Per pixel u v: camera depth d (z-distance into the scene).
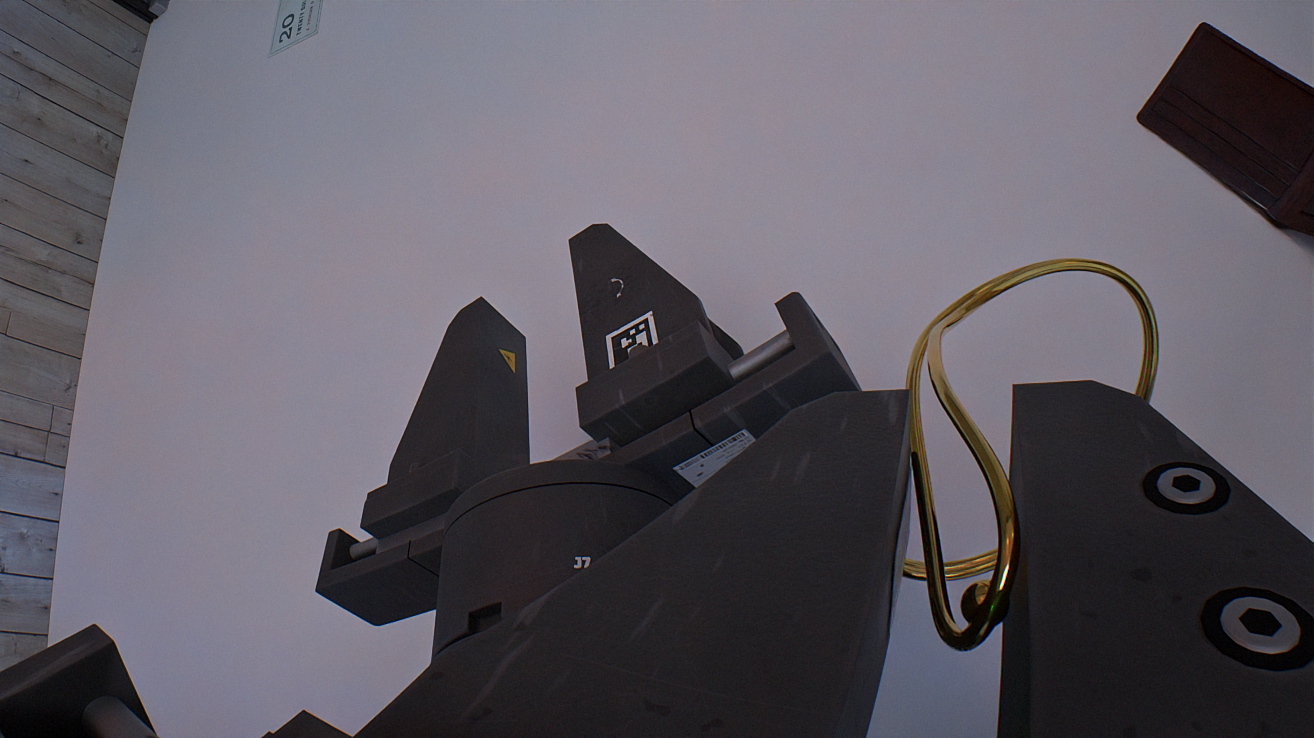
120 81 0.834
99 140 0.773
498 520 0.130
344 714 0.294
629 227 0.345
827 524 0.055
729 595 0.051
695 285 0.307
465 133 0.452
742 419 0.129
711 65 0.356
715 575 0.054
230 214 0.582
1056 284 0.200
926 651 0.168
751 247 0.297
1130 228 0.187
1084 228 0.200
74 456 0.568
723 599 0.050
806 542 0.054
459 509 0.142
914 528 0.195
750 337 0.278
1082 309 0.189
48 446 0.567
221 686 0.348
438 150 0.460
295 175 0.548
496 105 0.446
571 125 0.400
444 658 0.052
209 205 0.610
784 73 0.325
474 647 0.053
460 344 0.225
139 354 0.575
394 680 0.291
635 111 0.375
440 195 0.440
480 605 0.113
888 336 0.238
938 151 0.257
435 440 0.192
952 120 0.257
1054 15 0.240
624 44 0.401
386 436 0.376
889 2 0.301
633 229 0.343
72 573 0.491
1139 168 0.192
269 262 0.518
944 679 0.158
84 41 0.814
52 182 0.702
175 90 0.764
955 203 0.242
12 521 0.506
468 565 0.125
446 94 0.480
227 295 0.533
